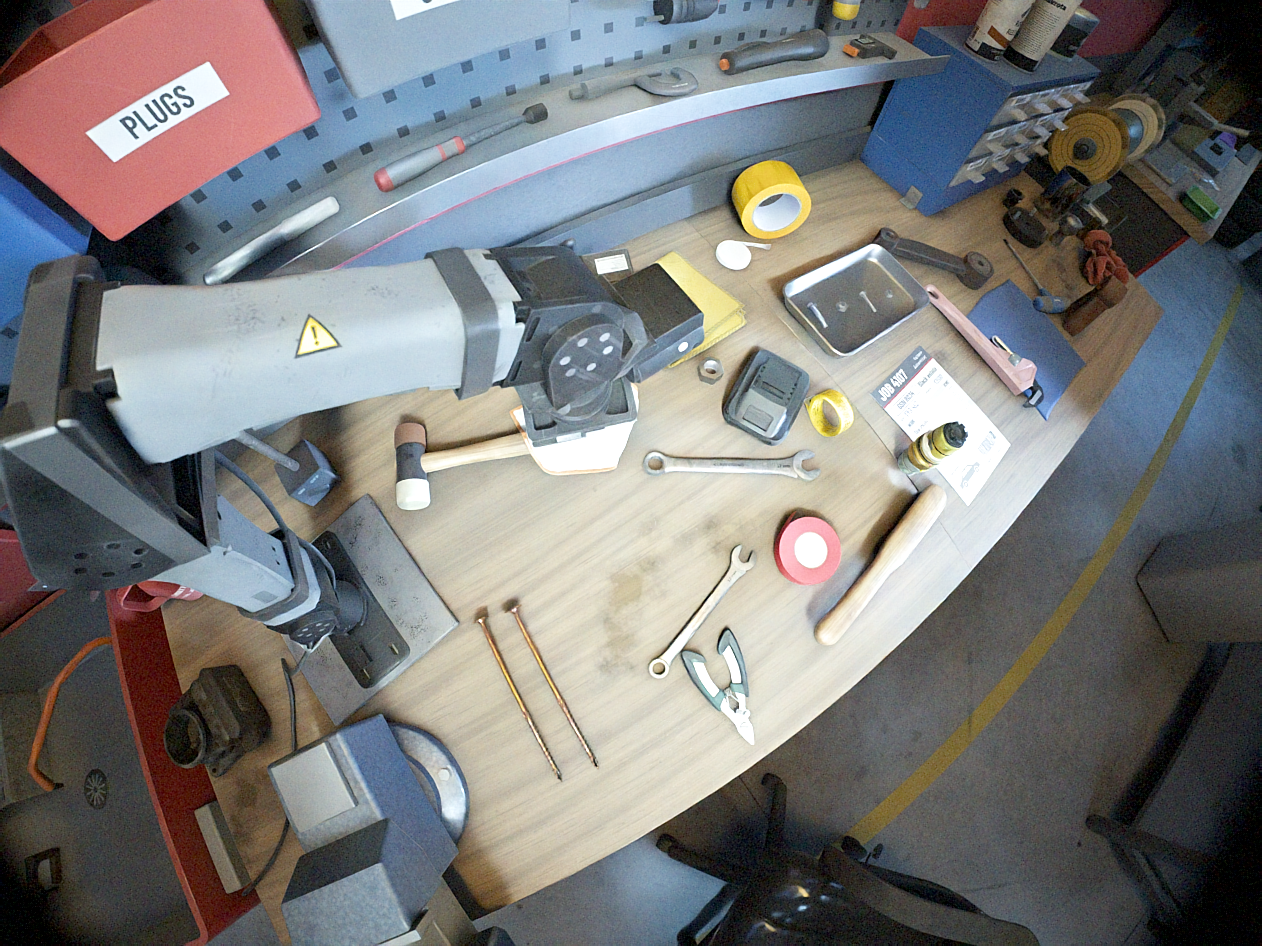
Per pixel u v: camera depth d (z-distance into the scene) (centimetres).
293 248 31.5
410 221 32.7
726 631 46.8
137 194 15.9
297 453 49.5
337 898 24.0
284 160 30.2
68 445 8.8
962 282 66.1
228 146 17.3
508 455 53.0
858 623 47.6
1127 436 153.8
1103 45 86.0
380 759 35.5
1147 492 143.6
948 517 51.8
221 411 13.8
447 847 34.9
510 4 19.3
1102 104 106.5
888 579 49.3
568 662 46.6
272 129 18.1
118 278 23.6
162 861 47.5
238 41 13.9
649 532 51.7
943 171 63.6
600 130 34.8
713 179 64.3
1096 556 134.5
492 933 30.3
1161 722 109.0
